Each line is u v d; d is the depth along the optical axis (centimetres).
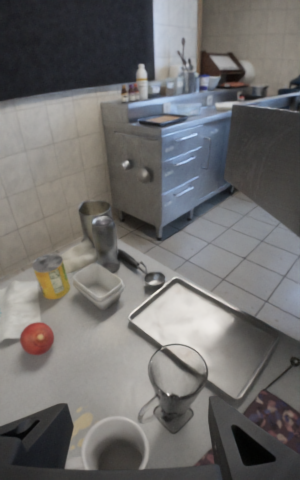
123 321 63.4
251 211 250.4
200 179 220.6
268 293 163.1
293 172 44.4
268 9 235.1
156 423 44.2
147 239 219.2
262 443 8.5
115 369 53.3
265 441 8.6
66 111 174.5
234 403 46.2
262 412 43.5
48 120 168.2
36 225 192.1
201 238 216.7
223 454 8.6
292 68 248.7
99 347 57.8
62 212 203.9
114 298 66.1
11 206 173.1
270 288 166.6
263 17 242.6
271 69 263.7
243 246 205.1
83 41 159.8
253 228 225.6
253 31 256.8
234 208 256.7
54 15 140.5
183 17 210.6
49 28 142.1
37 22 136.1
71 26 150.3
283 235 214.8
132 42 185.0
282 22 232.9
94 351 57.0
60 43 150.5
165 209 197.0
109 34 169.9
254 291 165.3
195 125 183.2
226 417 9.9
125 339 59.2
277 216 50.2
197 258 195.5
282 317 147.1
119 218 250.7
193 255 198.9
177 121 175.5
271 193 49.1
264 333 58.1
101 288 72.6
